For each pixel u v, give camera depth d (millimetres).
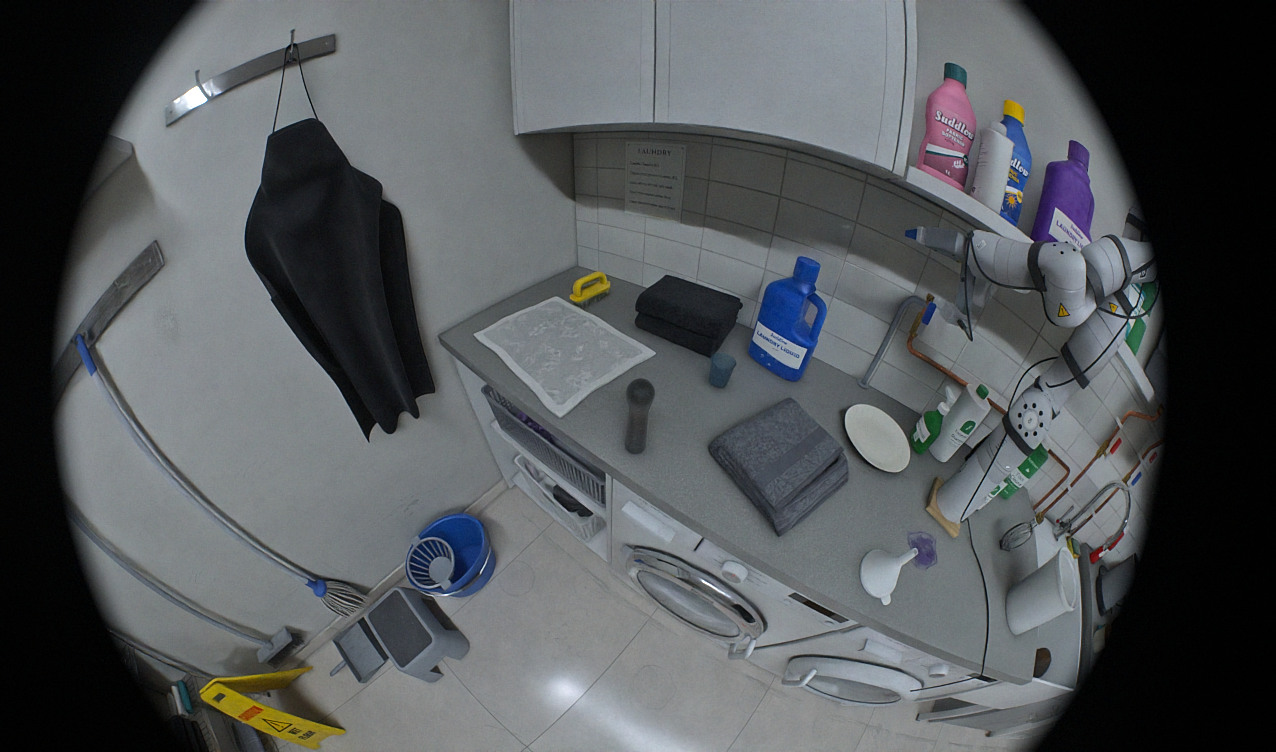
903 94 186
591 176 950
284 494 563
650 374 728
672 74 386
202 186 162
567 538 1295
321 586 660
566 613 1045
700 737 638
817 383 705
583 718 722
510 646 924
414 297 756
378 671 719
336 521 744
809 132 323
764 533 440
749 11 233
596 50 419
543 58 486
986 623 177
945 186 240
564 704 762
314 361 572
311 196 366
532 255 1031
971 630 188
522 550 1242
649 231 944
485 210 806
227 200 234
